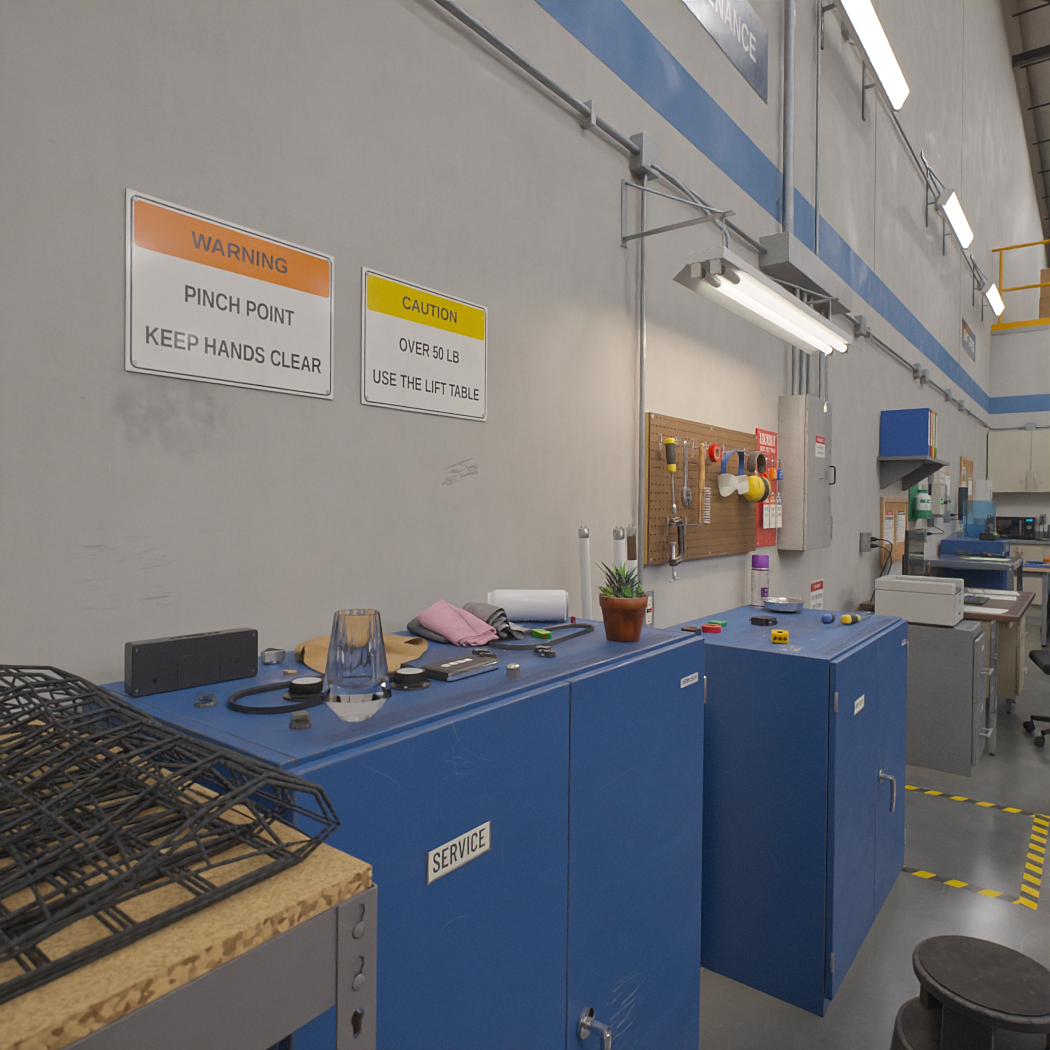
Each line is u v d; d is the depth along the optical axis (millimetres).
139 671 914
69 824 594
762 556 2786
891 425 4612
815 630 2305
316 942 512
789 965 1937
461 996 865
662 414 2261
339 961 525
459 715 869
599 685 1097
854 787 2020
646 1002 1230
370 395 1379
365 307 1367
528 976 968
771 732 1965
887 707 2336
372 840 754
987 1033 1400
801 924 1917
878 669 2229
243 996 469
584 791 1069
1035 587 8781
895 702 2432
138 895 470
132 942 451
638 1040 1210
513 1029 945
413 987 803
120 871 455
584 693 1065
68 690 818
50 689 736
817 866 1892
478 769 883
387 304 1409
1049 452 8957
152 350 1061
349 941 532
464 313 1580
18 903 498
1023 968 1525
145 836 577
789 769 1936
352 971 538
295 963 499
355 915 539
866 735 2121
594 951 1097
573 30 1898
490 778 901
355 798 736
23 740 621
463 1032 869
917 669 3705
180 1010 437
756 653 1990
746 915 2008
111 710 676
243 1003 469
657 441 2237
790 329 2422
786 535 3147
